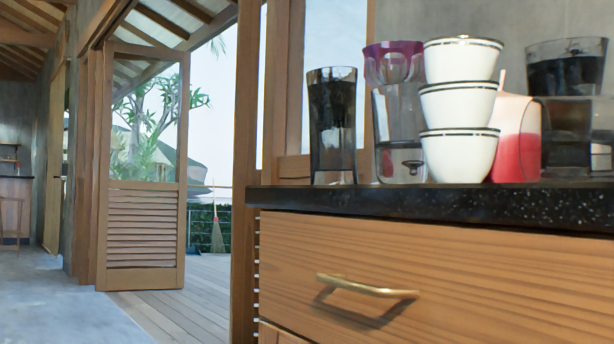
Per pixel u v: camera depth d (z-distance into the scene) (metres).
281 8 1.925
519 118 0.557
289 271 0.714
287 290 0.717
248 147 2.337
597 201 0.359
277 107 1.908
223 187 8.907
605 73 0.884
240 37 2.355
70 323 3.862
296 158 1.785
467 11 1.126
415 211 0.501
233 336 2.298
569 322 0.382
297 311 0.693
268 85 1.942
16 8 8.162
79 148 5.997
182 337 3.598
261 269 0.784
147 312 4.300
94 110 5.509
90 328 3.740
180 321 4.043
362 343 0.576
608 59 0.882
